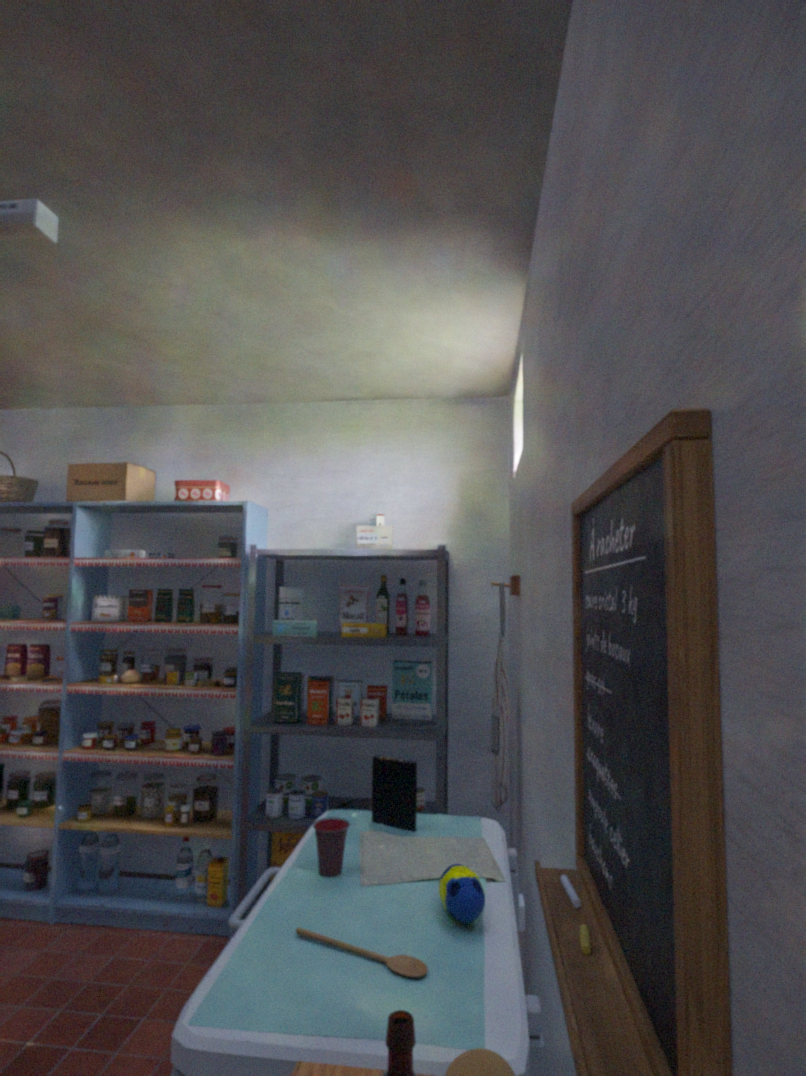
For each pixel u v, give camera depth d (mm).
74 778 2955
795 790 303
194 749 2838
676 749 400
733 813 376
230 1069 944
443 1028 988
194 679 2878
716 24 405
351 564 3089
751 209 353
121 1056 2023
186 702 3131
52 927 2788
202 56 1129
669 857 439
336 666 3054
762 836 338
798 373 301
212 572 3174
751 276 353
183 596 3022
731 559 380
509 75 1163
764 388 337
